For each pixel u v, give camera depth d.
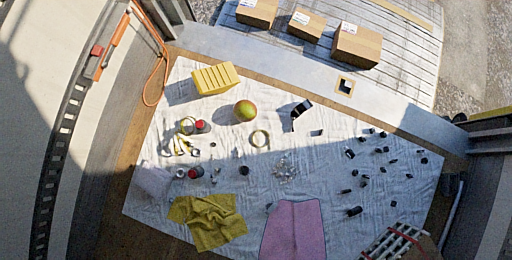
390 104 1.346
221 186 1.322
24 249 0.703
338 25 1.892
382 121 1.341
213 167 1.327
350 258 1.299
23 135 0.623
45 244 0.825
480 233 1.032
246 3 1.758
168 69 1.357
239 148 1.315
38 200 0.757
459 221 1.238
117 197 1.321
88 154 1.034
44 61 0.619
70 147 0.893
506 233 0.851
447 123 1.340
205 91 1.187
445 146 1.333
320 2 1.905
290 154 1.330
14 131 0.580
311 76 1.354
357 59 1.759
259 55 1.360
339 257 1.300
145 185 1.207
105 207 1.318
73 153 0.924
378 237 1.295
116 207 1.318
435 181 1.320
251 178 1.324
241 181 1.323
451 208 1.290
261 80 1.353
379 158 1.328
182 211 1.313
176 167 1.327
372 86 1.351
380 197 1.317
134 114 1.345
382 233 1.299
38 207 0.762
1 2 0.381
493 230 0.949
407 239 1.080
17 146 0.607
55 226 0.896
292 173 1.303
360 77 1.871
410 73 1.872
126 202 1.317
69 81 0.766
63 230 0.962
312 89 1.350
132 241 1.308
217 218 1.272
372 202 1.315
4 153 0.556
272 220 1.311
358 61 1.785
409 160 1.327
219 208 1.295
